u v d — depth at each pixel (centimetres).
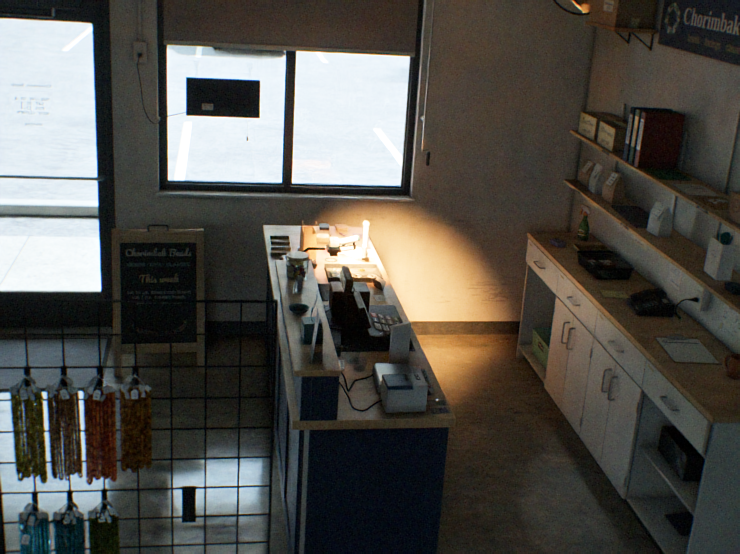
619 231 604.7
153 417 557.2
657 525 466.5
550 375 596.4
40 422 208.5
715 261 451.6
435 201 667.9
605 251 588.3
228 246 655.2
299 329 402.2
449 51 634.7
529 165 670.0
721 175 483.1
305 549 393.0
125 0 592.7
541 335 653.7
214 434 543.3
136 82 609.9
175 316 608.1
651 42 561.3
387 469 386.5
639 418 475.6
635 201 582.0
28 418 208.2
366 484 387.3
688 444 478.1
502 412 592.0
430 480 391.5
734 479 415.6
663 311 507.6
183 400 579.4
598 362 521.9
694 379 436.1
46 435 530.1
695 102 510.0
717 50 485.3
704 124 500.4
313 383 367.4
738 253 466.8
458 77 641.5
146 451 214.4
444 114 648.4
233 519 466.9
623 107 596.8
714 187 489.8
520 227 684.5
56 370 604.3
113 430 211.2
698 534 422.5
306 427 373.2
